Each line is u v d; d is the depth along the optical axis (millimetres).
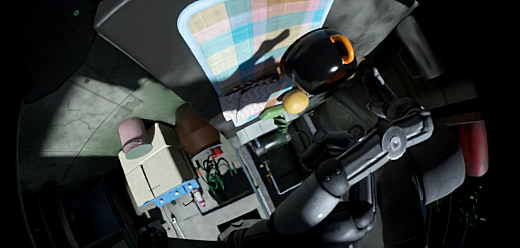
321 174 73
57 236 941
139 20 54
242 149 1013
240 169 1970
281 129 593
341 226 66
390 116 139
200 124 1472
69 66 265
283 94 330
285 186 1903
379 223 557
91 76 553
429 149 55
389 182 104
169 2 51
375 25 85
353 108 502
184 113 1501
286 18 91
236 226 1665
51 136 632
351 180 62
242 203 1999
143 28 62
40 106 369
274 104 385
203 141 1504
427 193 58
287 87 292
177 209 2143
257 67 175
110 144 1422
